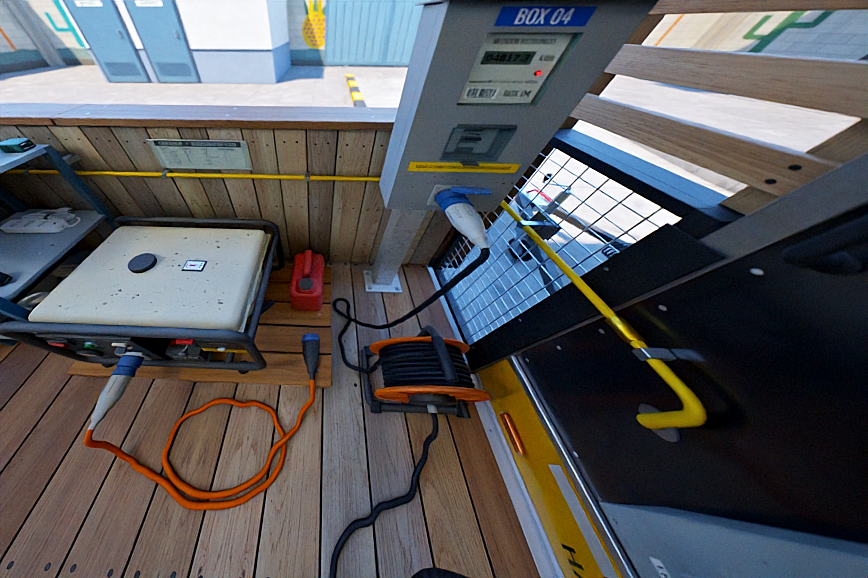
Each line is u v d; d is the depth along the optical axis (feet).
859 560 0.687
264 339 3.011
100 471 2.304
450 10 1.133
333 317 3.511
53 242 2.801
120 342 2.220
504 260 5.876
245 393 2.789
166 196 3.281
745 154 1.163
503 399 2.480
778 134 9.330
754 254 1.070
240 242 2.751
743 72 1.176
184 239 2.787
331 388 2.829
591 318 1.691
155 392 2.795
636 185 1.496
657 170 1.577
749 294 1.079
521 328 2.249
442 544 1.983
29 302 3.250
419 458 2.375
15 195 3.386
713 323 1.175
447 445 2.448
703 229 1.227
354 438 2.489
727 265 1.140
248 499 2.151
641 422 1.325
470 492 2.207
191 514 2.103
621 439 1.513
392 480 2.260
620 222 7.002
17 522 2.068
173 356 2.609
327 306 3.362
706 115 11.245
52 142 2.731
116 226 3.095
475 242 1.534
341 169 2.847
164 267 2.469
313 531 2.033
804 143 8.644
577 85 1.342
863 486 0.842
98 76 19.140
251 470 2.309
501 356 2.483
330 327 3.395
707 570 0.950
